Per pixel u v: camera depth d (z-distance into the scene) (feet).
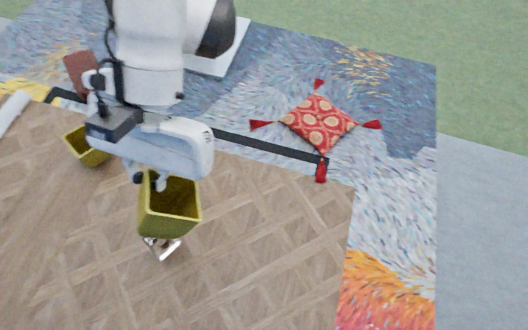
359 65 3.850
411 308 2.525
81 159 2.683
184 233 1.755
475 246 6.006
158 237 1.781
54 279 2.449
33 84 3.380
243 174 3.013
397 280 2.627
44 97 3.304
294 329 2.394
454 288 5.595
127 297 2.424
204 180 2.955
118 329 2.314
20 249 2.540
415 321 2.479
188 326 2.356
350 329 2.422
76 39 3.755
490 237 6.116
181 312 2.400
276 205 2.881
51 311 2.339
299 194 2.950
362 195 2.992
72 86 3.401
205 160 1.557
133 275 2.506
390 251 2.744
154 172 1.744
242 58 3.773
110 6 1.427
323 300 2.510
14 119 3.143
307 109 3.289
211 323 2.377
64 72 3.491
